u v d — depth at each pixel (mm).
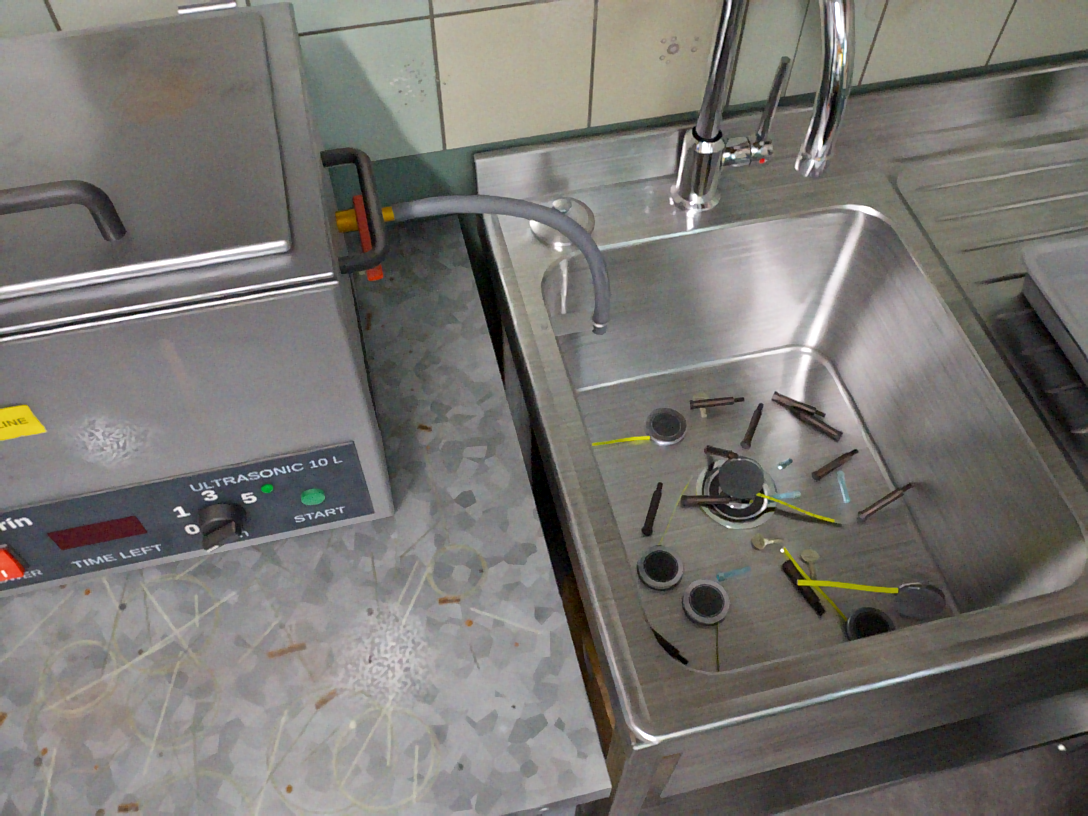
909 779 1314
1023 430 845
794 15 908
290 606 767
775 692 711
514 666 741
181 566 786
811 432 1106
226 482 687
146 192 566
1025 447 843
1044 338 910
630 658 725
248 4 773
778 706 705
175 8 760
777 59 947
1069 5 981
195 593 772
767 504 1051
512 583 780
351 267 653
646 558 1005
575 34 868
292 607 767
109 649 746
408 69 856
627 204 997
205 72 628
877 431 1083
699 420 1114
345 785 691
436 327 928
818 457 1087
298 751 704
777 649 961
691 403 1109
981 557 932
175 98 614
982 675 766
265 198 564
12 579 725
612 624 739
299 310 563
